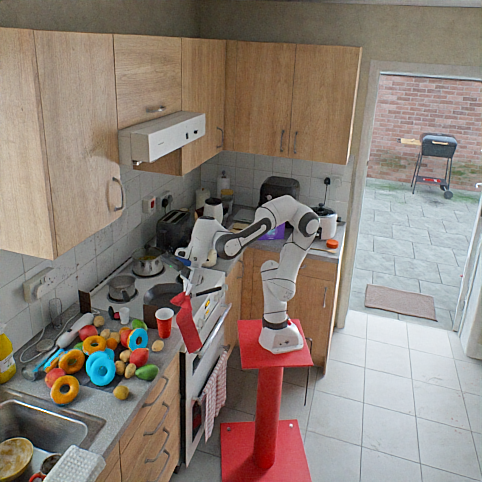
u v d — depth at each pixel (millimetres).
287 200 1806
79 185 1511
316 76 2656
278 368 2084
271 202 1801
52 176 1373
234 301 2821
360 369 3037
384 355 3188
